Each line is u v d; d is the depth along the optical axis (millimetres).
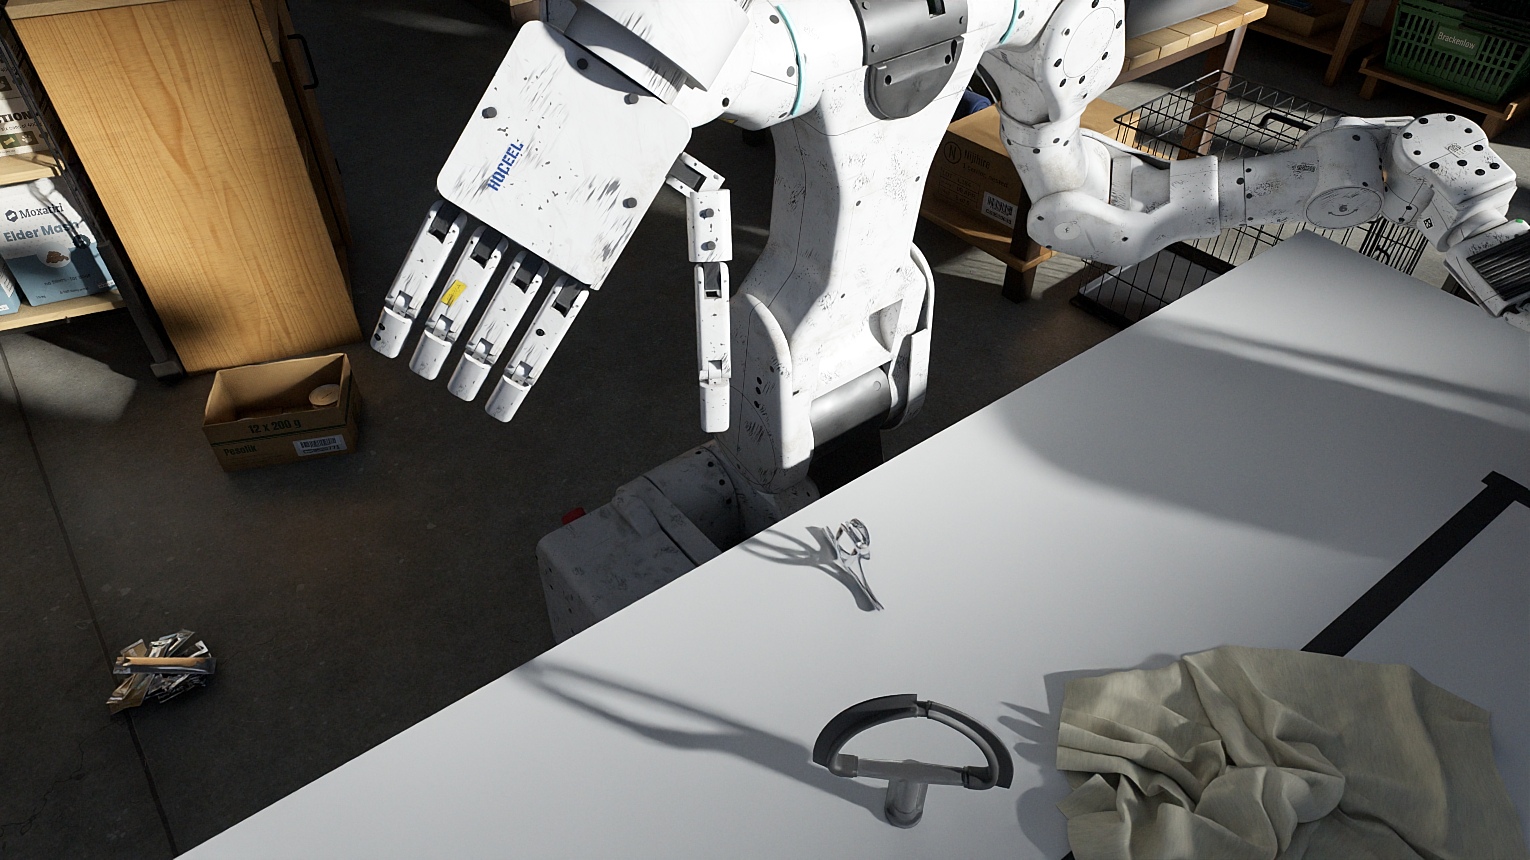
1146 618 879
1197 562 926
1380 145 1090
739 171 3126
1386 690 819
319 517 2037
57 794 1592
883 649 856
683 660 848
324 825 741
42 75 1885
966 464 1024
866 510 977
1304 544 942
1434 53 3290
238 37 1963
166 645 1751
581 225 422
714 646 859
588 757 781
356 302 2604
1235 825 711
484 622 1840
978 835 734
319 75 3689
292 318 2373
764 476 1123
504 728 801
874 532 955
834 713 810
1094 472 1015
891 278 1016
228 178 2122
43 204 2102
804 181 918
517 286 440
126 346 2467
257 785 1602
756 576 916
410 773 772
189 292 2245
